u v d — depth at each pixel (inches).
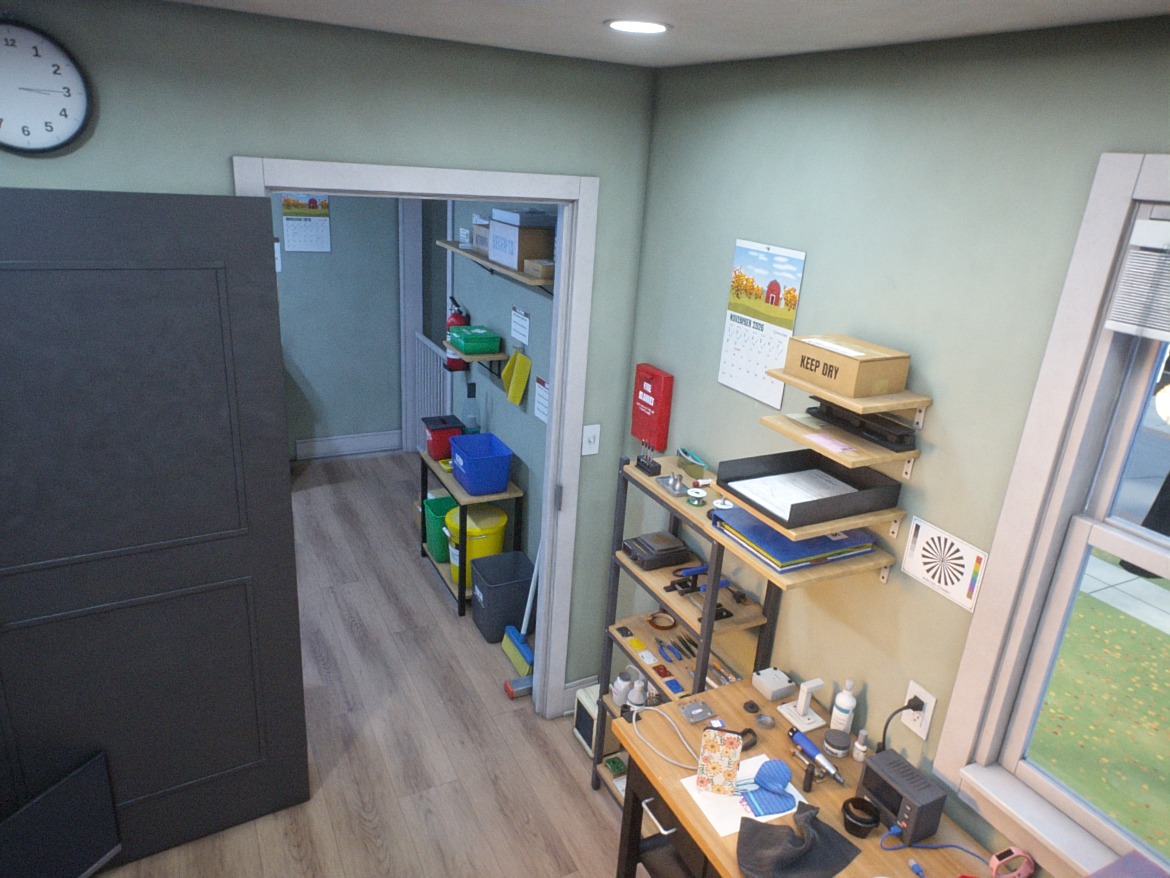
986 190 61.01
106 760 90.61
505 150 92.83
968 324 63.48
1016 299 59.74
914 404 66.21
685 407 100.00
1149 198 50.69
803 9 54.68
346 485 204.25
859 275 72.84
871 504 69.62
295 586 96.19
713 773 69.40
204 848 99.84
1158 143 50.52
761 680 83.44
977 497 64.35
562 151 96.12
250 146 80.60
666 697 91.90
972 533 65.11
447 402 186.69
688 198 94.97
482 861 100.54
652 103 99.53
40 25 70.21
